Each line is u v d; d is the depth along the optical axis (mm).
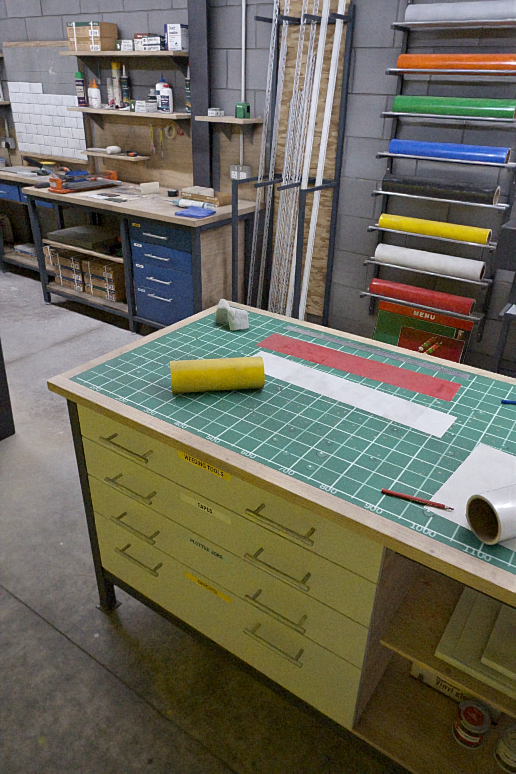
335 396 1461
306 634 1322
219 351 1688
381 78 3057
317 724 1601
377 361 1652
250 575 1360
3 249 5098
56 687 1678
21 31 4475
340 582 1184
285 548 1244
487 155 2749
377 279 3381
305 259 3763
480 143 2902
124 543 1664
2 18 4541
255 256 4006
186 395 1448
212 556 1423
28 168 4914
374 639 1262
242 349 1705
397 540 1008
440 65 2716
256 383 1444
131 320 3952
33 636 1829
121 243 3992
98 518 1698
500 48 2695
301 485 1136
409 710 1425
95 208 3719
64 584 2019
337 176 3386
